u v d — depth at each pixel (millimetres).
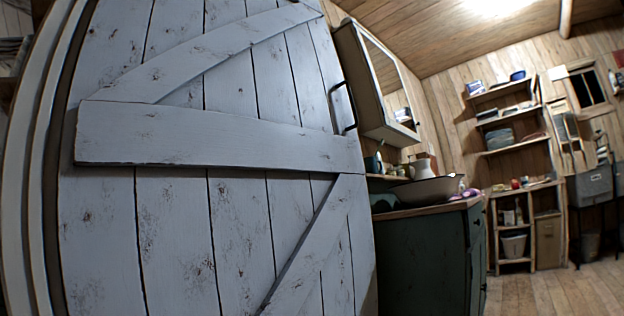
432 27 1519
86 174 353
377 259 890
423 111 2165
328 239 617
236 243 492
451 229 653
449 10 1260
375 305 729
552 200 1223
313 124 690
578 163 921
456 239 636
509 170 1661
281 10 704
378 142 1265
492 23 1214
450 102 2179
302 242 571
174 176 444
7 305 248
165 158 420
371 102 1073
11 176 289
